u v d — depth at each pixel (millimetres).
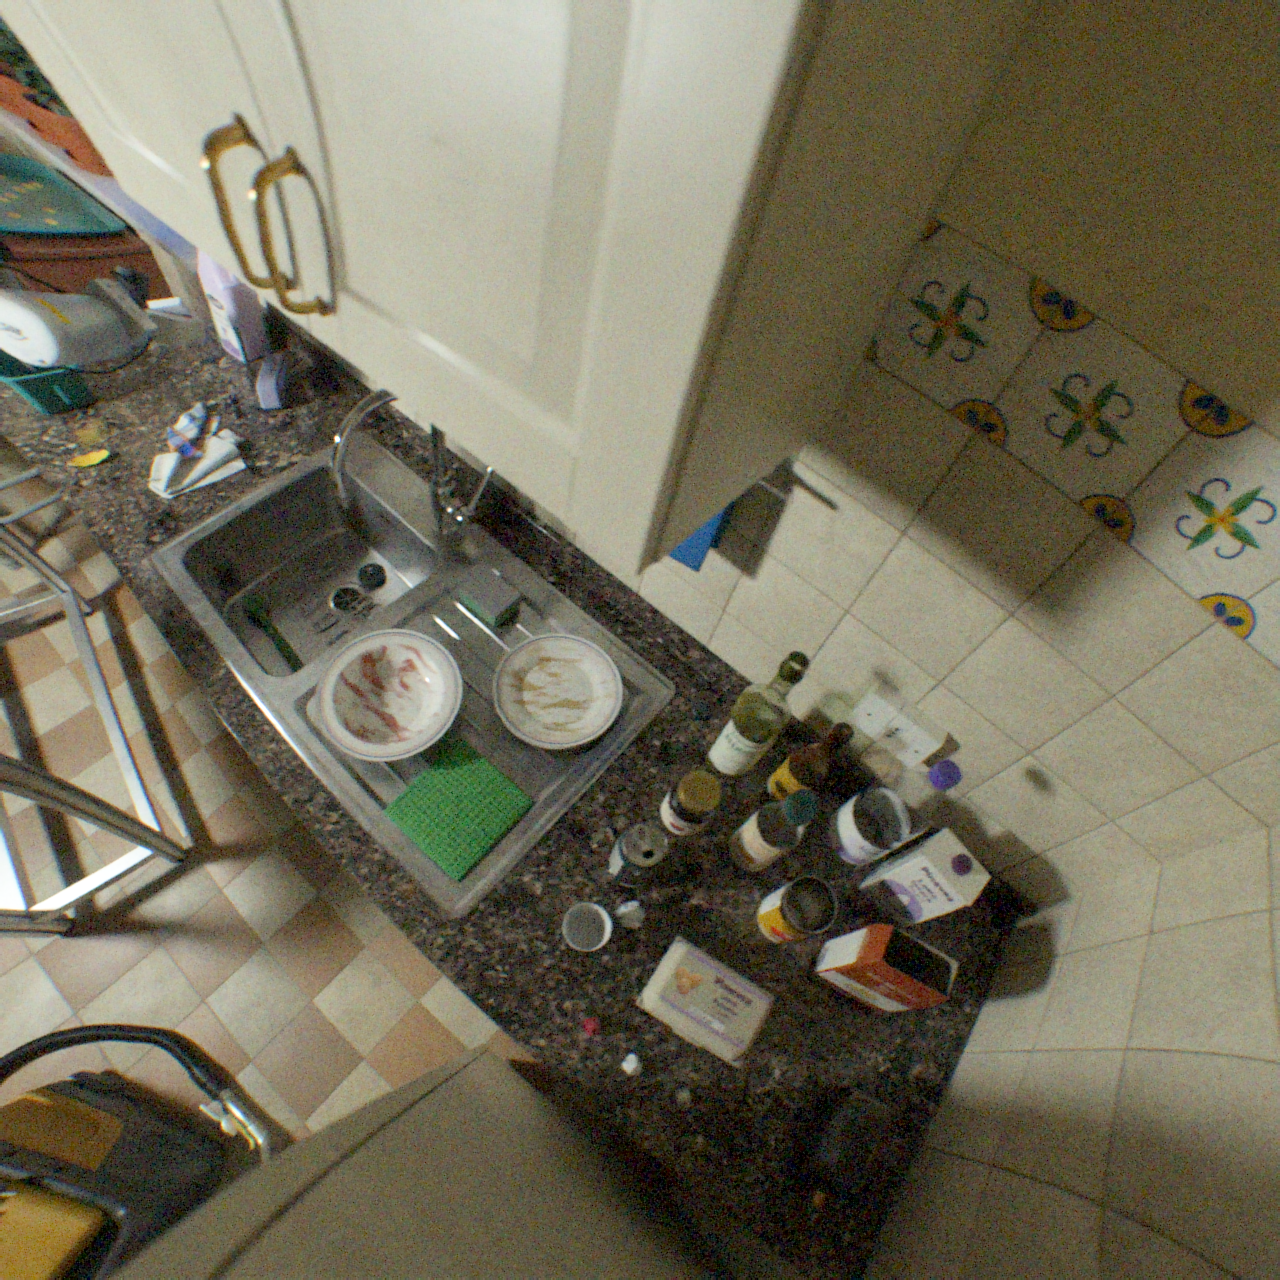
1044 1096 589
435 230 352
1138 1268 416
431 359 440
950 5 247
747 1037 687
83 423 1036
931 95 293
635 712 977
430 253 369
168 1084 1148
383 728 864
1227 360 379
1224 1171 409
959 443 562
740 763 889
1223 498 431
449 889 768
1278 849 534
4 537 1376
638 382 336
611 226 280
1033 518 558
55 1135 949
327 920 1438
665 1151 649
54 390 1006
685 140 229
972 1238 534
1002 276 444
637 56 216
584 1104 1349
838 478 675
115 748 1384
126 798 1441
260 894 1422
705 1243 887
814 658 878
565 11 220
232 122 394
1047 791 746
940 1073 762
